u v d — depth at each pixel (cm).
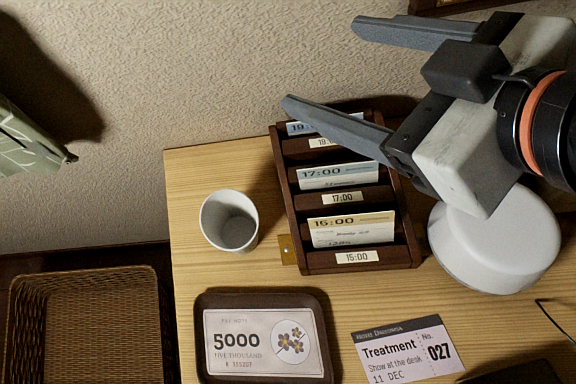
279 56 65.8
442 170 30.5
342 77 70.7
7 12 57.2
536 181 66.7
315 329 69.9
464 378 62.8
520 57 32.5
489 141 30.6
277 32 61.2
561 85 28.2
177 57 65.7
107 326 149.3
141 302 149.6
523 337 63.0
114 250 160.2
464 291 67.1
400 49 64.8
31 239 149.0
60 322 154.2
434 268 69.4
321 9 57.5
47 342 152.5
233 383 69.7
